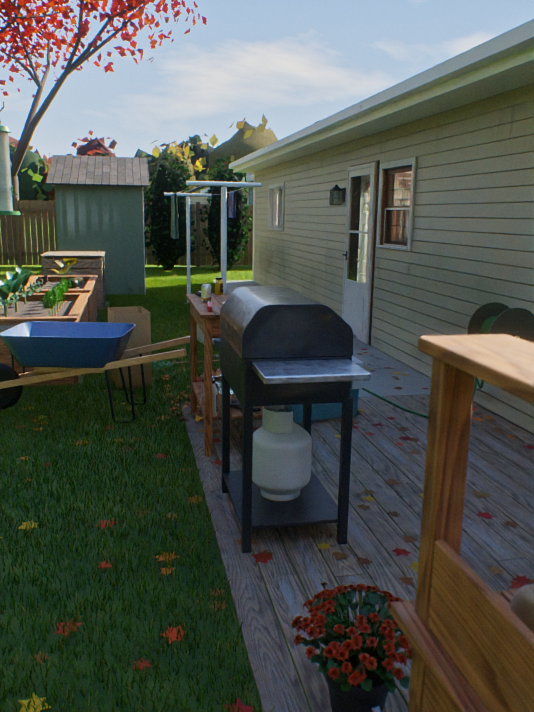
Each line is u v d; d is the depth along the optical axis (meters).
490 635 0.791
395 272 6.972
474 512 3.404
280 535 3.126
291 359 2.812
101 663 2.217
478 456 4.200
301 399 2.859
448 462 0.915
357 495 3.586
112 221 11.723
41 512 3.320
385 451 4.263
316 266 9.912
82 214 11.605
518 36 3.820
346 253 8.370
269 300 2.874
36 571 2.776
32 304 6.903
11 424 4.622
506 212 4.897
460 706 0.812
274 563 2.874
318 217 9.739
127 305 10.519
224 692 2.092
